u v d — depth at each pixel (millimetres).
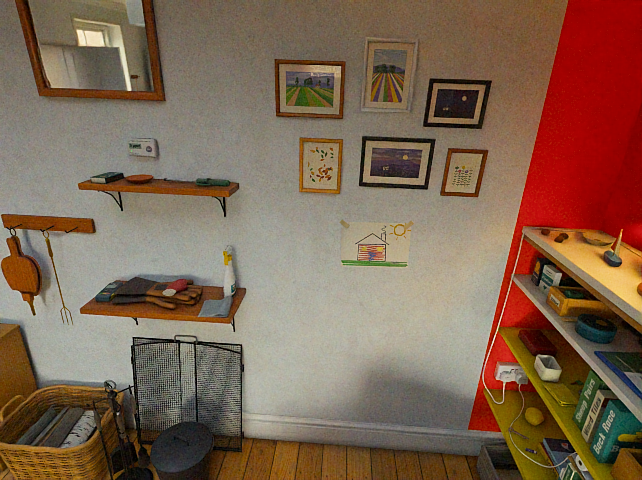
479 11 1285
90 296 1807
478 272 1635
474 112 1393
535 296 1438
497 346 1765
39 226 1666
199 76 1417
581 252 1289
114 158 1553
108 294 1583
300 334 1810
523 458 1495
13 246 1619
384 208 1558
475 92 1362
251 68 1396
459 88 1360
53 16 1357
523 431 1618
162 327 1846
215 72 1409
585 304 1287
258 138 1487
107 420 1766
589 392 1153
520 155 1448
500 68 1344
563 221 1530
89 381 2003
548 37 1300
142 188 1434
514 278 1595
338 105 1415
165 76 1425
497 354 1781
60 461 1651
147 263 1722
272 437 2040
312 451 1986
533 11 1276
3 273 1672
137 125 1498
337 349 1828
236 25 1347
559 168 1456
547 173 1466
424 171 1482
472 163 1454
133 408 1655
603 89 1348
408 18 1306
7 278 1681
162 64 1410
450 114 1402
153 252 1699
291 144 1487
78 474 1701
